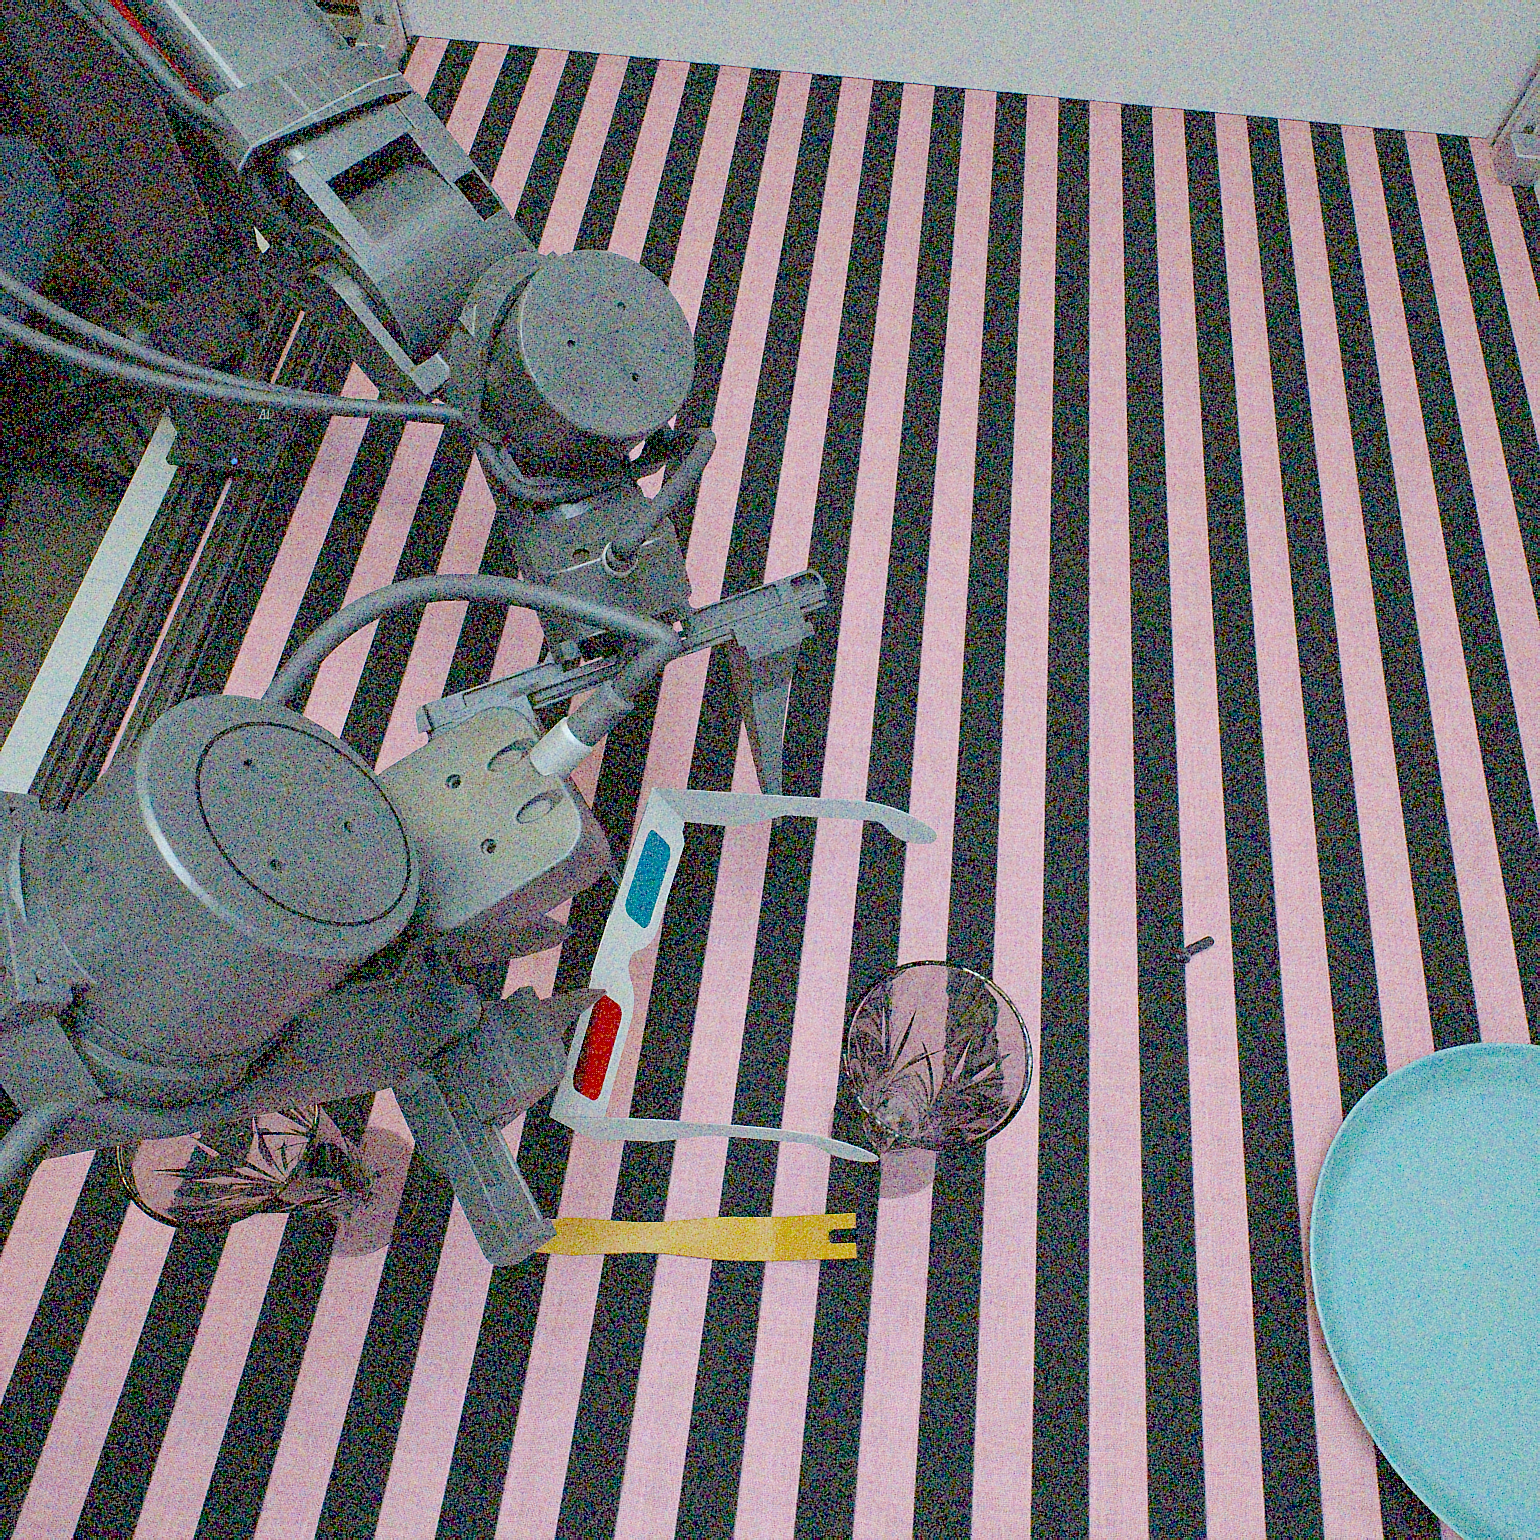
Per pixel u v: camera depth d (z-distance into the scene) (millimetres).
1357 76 949
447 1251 573
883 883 665
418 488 789
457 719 445
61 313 370
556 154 948
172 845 207
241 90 394
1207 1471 537
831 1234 580
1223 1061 623
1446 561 778
